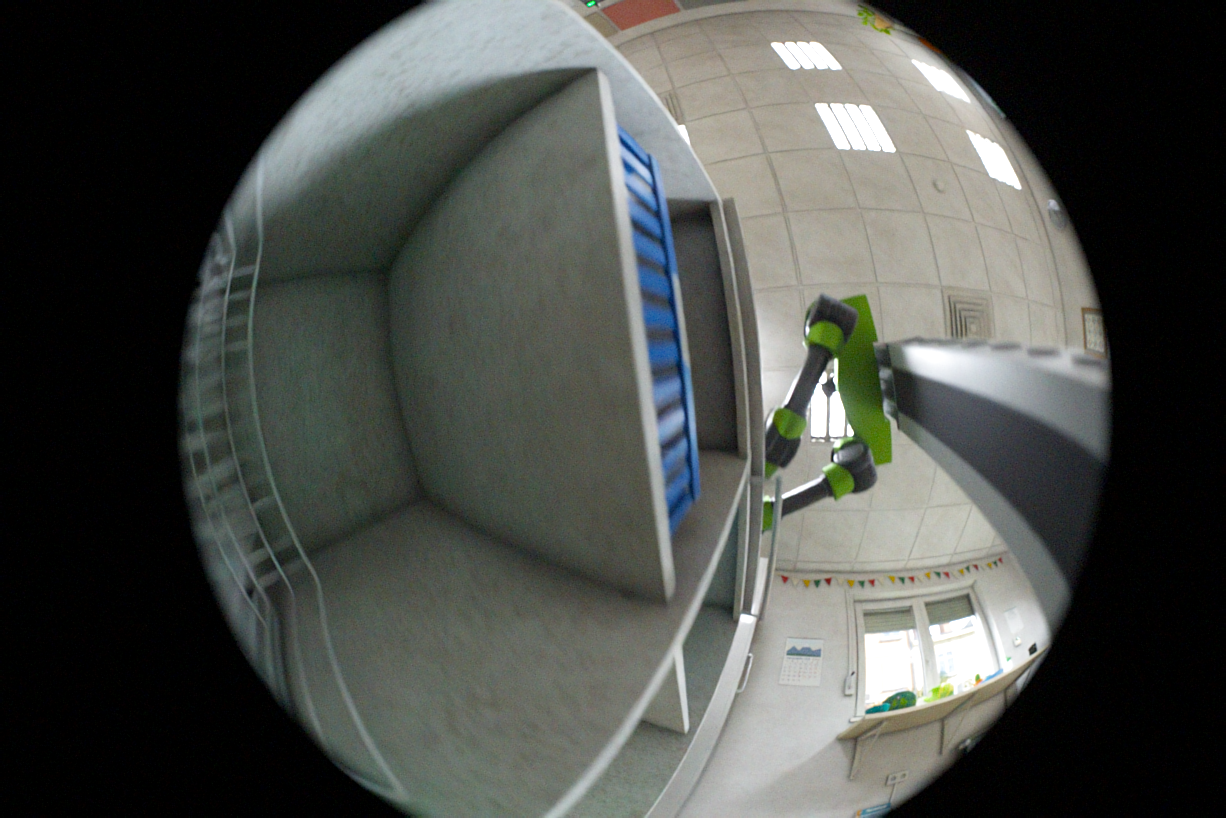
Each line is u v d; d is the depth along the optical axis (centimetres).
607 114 12.7
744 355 47.5
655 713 30.8
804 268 165.9
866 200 124.9
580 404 18.9
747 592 61.0
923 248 113.7
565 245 16.4
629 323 15.8
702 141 163.9
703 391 54.6
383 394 38.3
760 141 144.2
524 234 17.8
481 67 7.1
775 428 64.1
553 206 16.0
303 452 22.8
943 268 108.9
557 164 15.0
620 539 20.6
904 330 140.8
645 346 17.4
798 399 62.7
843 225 141.5
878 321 149.8
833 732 63.1
